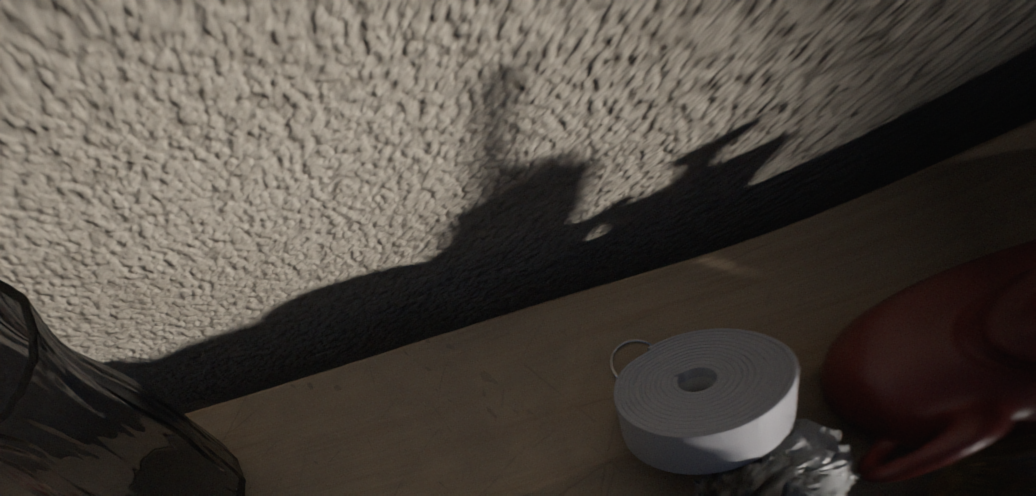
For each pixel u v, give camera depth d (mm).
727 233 430
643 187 354
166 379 435
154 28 205
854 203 360
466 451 365
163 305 352
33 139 231
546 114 282
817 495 286
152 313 356
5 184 247
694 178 359
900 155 414
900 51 334
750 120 330
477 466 362
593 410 358
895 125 384
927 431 297
